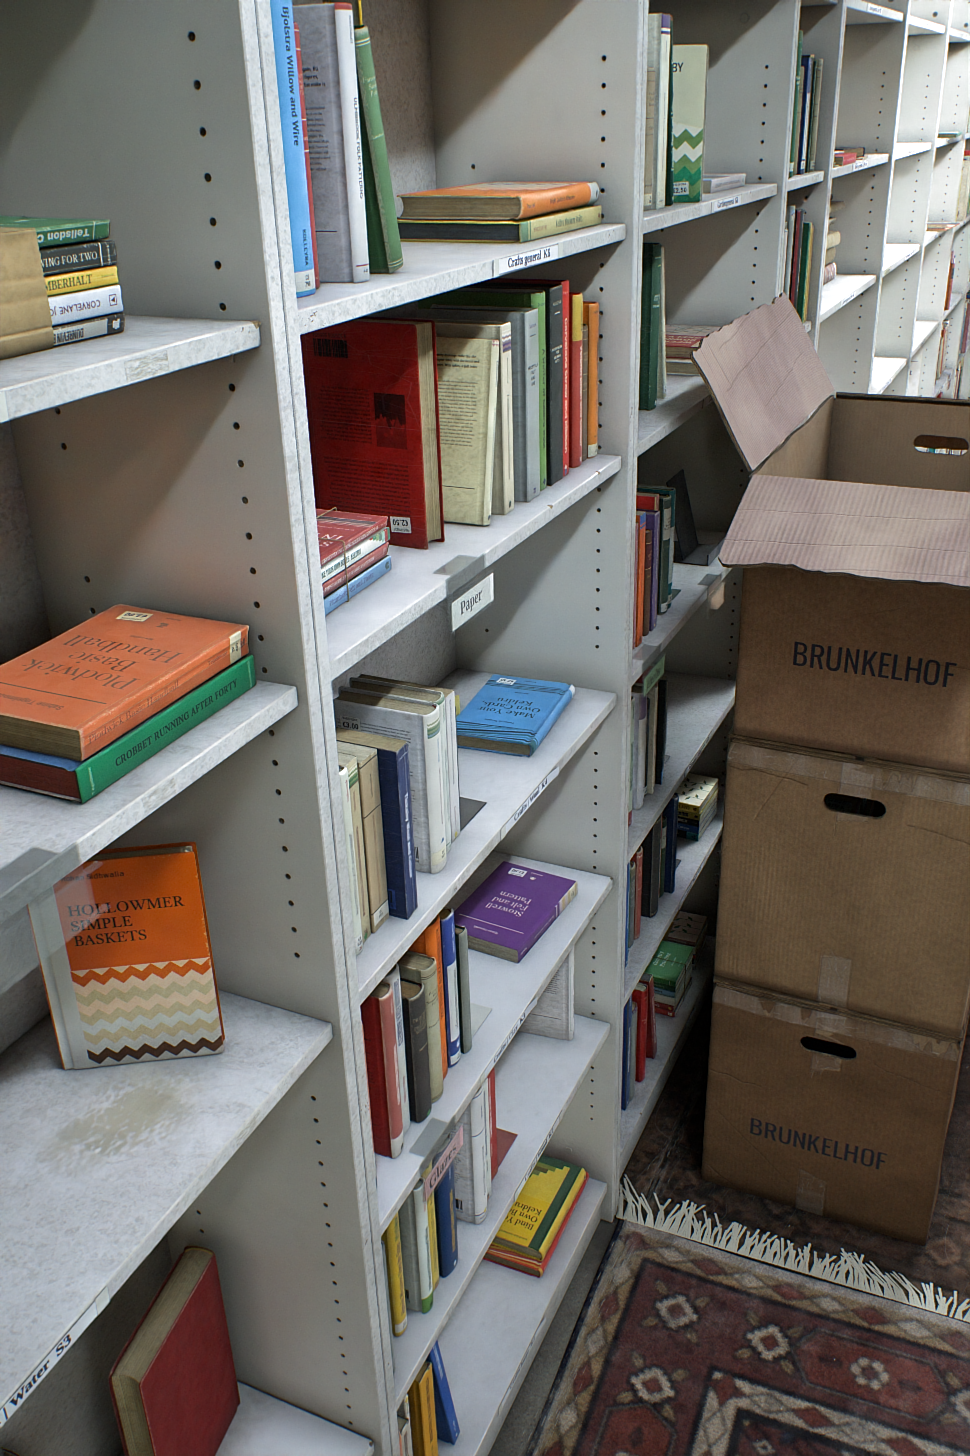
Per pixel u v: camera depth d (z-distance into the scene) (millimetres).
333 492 1376
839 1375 2016
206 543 1018
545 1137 1876
